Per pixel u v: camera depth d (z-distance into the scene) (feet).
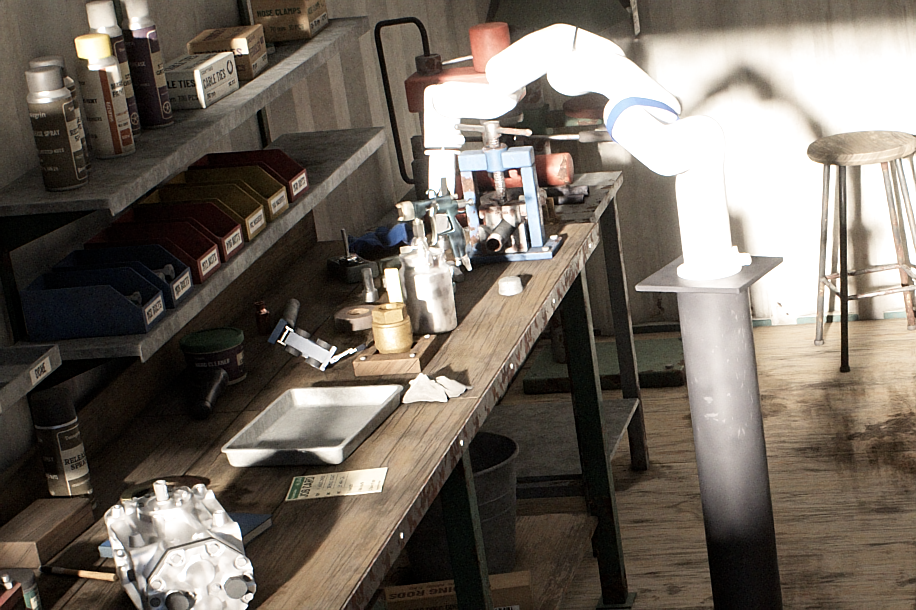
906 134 22.562
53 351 11.525
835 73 23.242
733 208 23.969
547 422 20.081
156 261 13.118
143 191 12.413
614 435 19.613
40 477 12.617
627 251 24.218
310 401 13.746
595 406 17.436
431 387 13.642
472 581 13.932
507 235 16.220
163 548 10.703
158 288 12.820
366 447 13.013
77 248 13.740
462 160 16.207
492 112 16.572
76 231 13.738
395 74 19.960
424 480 12.448
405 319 14.279
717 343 15.594
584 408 17.452
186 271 13.065
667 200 23.928
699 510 19.699
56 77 12.080
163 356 14.382
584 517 17.755
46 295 12.415
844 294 22.475
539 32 15.853
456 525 13.810
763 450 16.026
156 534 10.856
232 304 15.585
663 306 24.438
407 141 20.183
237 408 13.891
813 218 23.915
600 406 17.492
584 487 18.746
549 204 18.229
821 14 23.087
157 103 13.466
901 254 23.292
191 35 15.377
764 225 23.886
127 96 13.238
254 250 14.025
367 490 12.365
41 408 12.243
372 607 11.829
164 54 15.191
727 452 15.869
